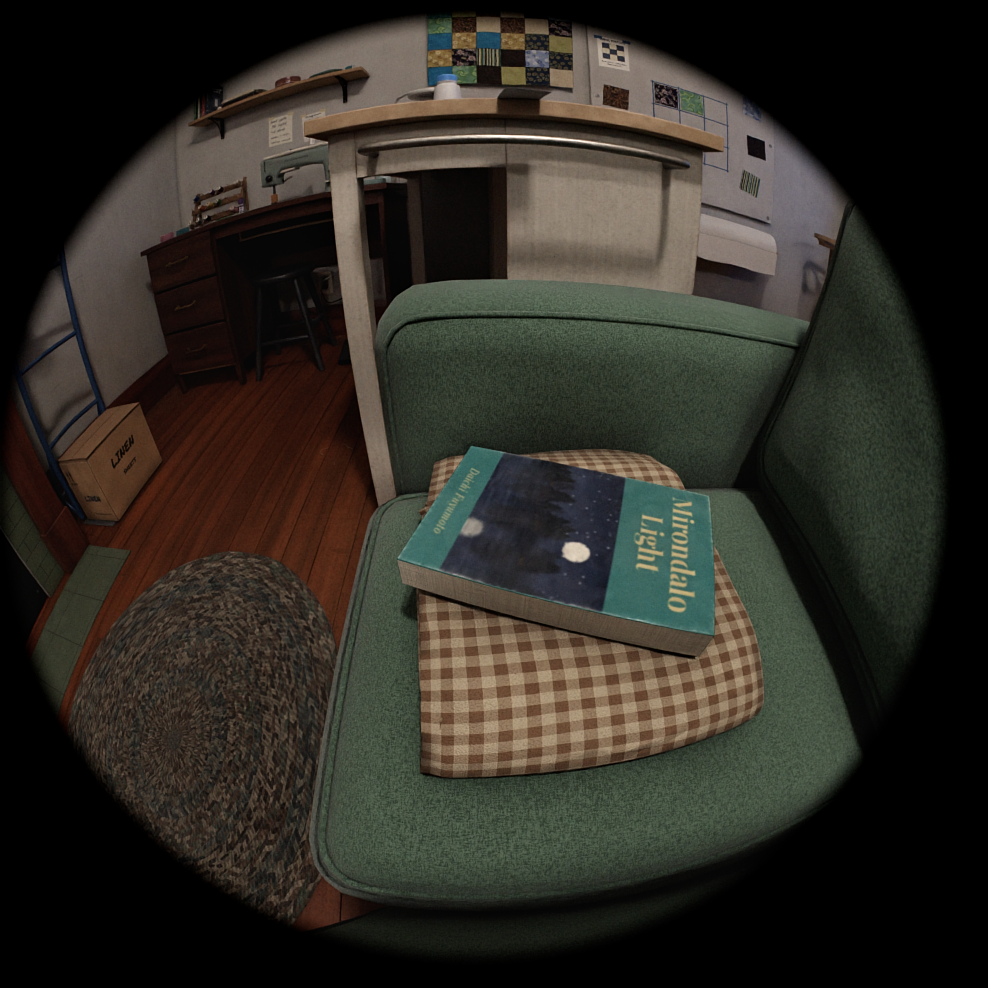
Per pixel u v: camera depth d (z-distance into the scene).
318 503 1.063
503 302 0.363
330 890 0.382
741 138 1.230
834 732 0.190
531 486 0.303
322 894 0.373
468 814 0.192
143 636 0.709
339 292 1.942
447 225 1.739
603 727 0.201
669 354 0.363
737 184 1.417
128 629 0.716
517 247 0.602
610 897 0.155
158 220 1.370
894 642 0.165
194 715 0.591
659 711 0.203
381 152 0.494
